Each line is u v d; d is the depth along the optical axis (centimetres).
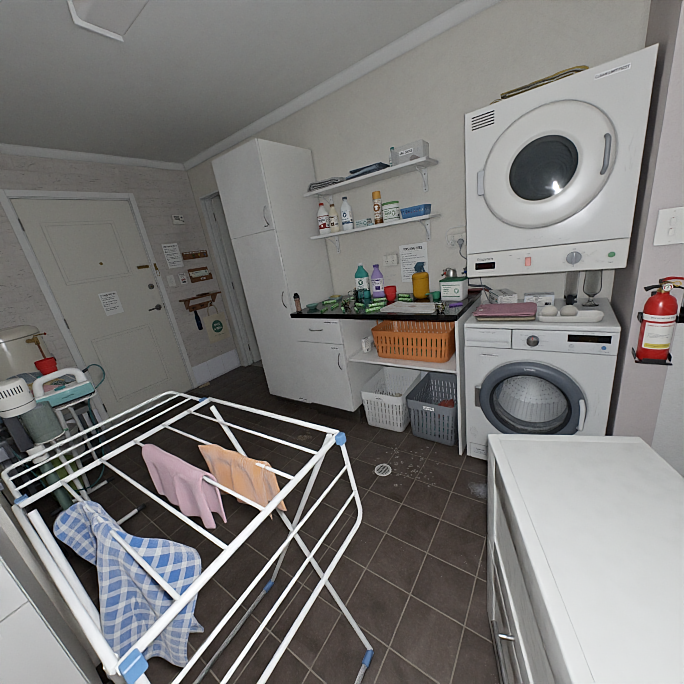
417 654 100.7
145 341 307.6
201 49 156.5
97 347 275.6
